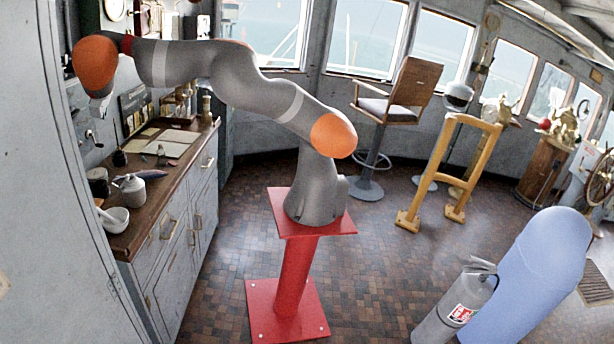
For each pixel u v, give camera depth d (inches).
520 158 127.25
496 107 90.02
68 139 15.33
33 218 13.04
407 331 60.64
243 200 100.01
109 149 49.19
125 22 39.00
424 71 75.11
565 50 87.41
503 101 89.22
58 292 15.40
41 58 11.58
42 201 13.69
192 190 54.51
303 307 65.29
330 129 33.98
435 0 90.94
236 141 115.06
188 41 26.59
